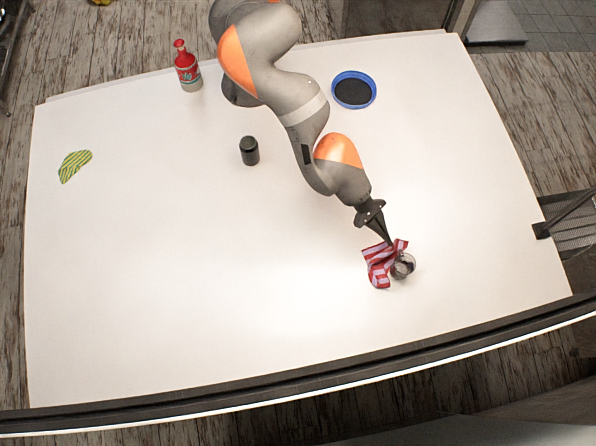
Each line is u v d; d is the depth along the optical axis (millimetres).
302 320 1335
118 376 1263
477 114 1627
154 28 2798
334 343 1309
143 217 1461
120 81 1689
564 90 2630
